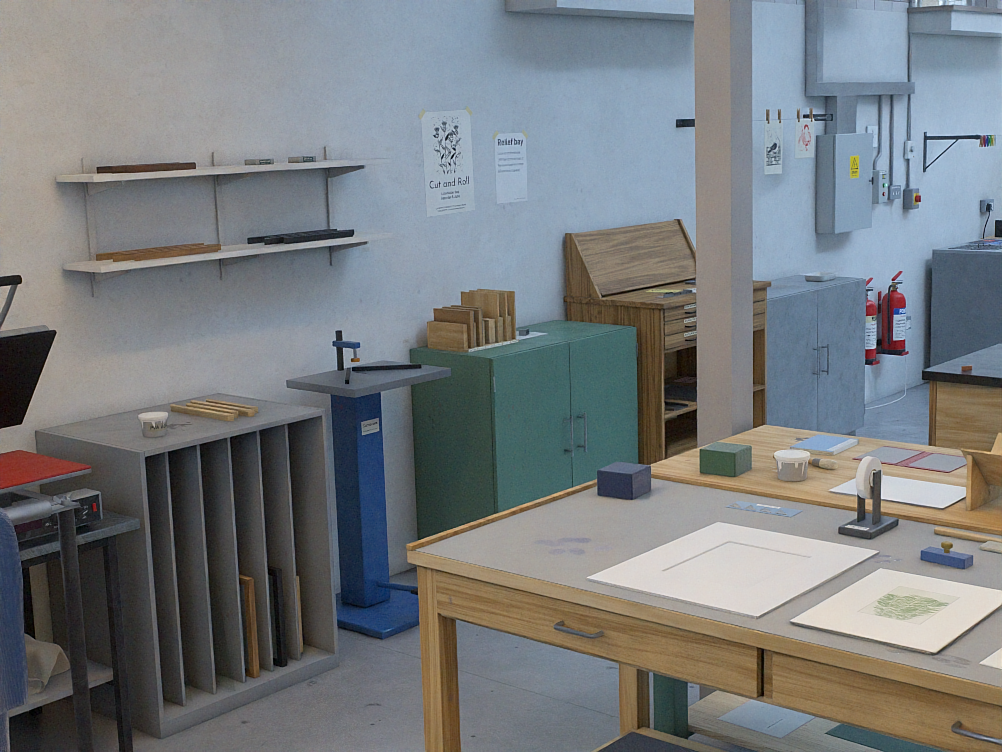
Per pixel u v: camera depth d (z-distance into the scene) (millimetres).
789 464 3685
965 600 2750
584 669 4881
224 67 5083
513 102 6273
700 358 4324
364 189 5647
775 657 2644
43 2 4529
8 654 2096
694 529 3302
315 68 5402
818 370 7687
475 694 4699
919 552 3079
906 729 2491
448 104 5964
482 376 5670
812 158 8297
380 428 5441
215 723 4535
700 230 4257
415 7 5770
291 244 5106
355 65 5553
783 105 7999
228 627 4729
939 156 9342
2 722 2161
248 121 5185
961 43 9687
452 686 3277
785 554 3088
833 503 3445
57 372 4684
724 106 4142
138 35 4804
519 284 6412
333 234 5292
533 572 3028
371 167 5665
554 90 6477
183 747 4366
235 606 4687
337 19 5463
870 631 2604
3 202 4486
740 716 4046
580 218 6703
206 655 4627
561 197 6583
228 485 4615
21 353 4138
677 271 7065
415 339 5939
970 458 3358
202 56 5007
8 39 4450
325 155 5470
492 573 3062
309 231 5393
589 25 6627
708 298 4274
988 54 10038
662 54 7084
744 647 2685
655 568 3012
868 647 2548
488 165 6185
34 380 4264
